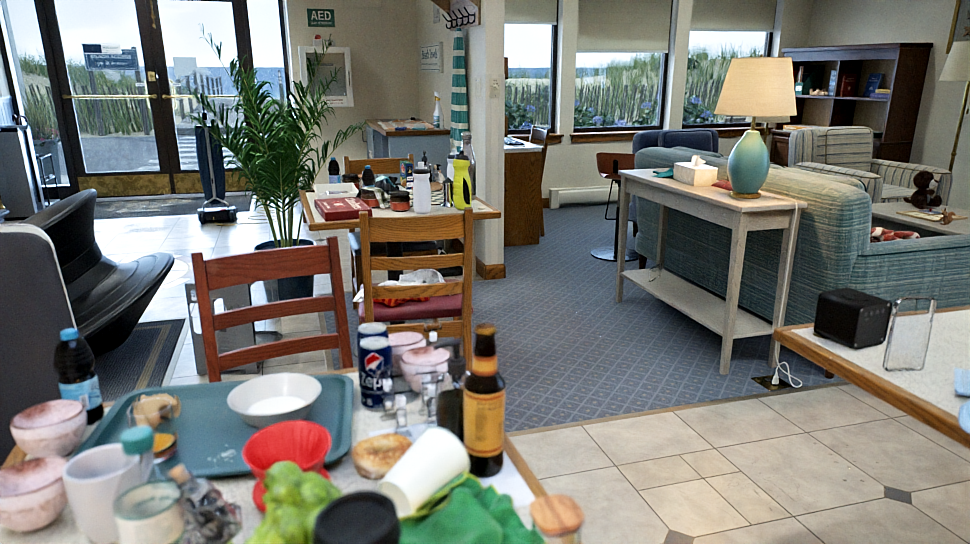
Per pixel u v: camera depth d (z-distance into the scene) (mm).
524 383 2952
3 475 901
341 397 1220
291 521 726
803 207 2870
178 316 3757
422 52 5574
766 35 7012
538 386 2925
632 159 4601
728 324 2961
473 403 957
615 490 2207
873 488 2227
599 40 6439
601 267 4673
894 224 4165
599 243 5315
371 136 5586
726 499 2164
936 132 5733
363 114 5924
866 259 2811
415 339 1355
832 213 2778
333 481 987
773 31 6979
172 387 1235
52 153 7297
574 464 2351
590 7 6328
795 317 3113
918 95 5821
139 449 718
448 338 3445
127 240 5408
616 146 6713
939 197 4377
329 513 684
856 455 2414
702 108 9439
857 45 5999
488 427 965
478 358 951
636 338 3445
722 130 6975
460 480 903
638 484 2239
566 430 2570
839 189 2793
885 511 2114
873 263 2816
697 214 3128
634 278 3803
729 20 6771
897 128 5857
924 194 4361
